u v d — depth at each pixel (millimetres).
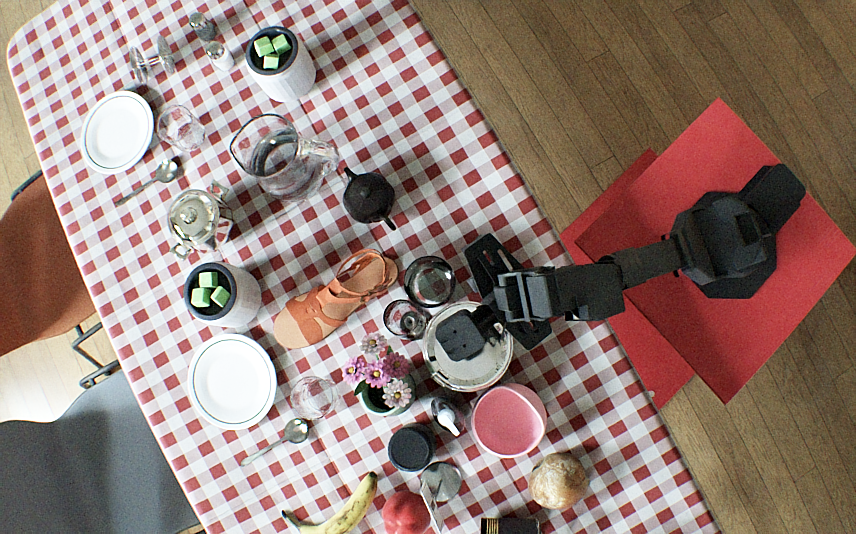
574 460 1172
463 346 839
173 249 1221
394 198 1244
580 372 1220
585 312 821
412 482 1222
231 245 1289
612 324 1934
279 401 1252
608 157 1999
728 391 1281
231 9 1346
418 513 1146
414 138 1289
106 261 1292
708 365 1289
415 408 1237
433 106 1287
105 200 1312
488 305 855
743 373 1283
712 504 1869
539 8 2063
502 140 2022
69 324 1589
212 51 1246
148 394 1253
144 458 1542
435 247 1266
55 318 1595
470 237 1263
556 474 1151
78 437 1559
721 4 2033
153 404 1251
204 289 1138
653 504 1186
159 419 1246
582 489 1157
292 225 1287
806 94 1985
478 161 1268
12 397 2028
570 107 2022
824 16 2010
